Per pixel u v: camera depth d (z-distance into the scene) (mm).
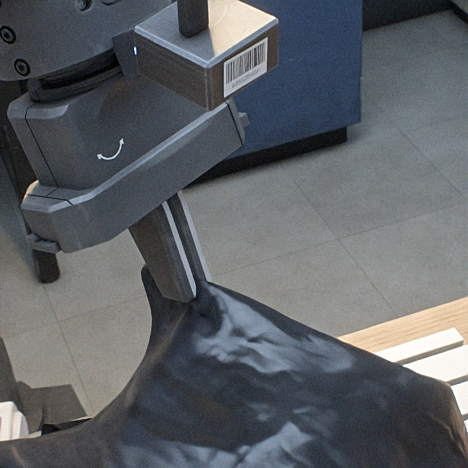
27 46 477
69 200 503
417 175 2515
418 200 2444
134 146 514
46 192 522
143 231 555
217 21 444
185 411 561
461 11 3027
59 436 644
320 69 2420
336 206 2454
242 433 547
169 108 523
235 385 551
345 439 553
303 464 541
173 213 547
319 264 2308
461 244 2317
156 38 439
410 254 2307
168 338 589
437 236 2344
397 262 2291
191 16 431
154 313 623
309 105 2468
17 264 2396
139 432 573
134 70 476
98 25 473
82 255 2400
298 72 2406
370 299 2213
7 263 2402
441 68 2858
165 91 520
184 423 561
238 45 433
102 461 588
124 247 2409
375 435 564
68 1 466
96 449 598
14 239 2465
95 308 2265
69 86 495
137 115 512
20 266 2390
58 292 2313
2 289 2337
